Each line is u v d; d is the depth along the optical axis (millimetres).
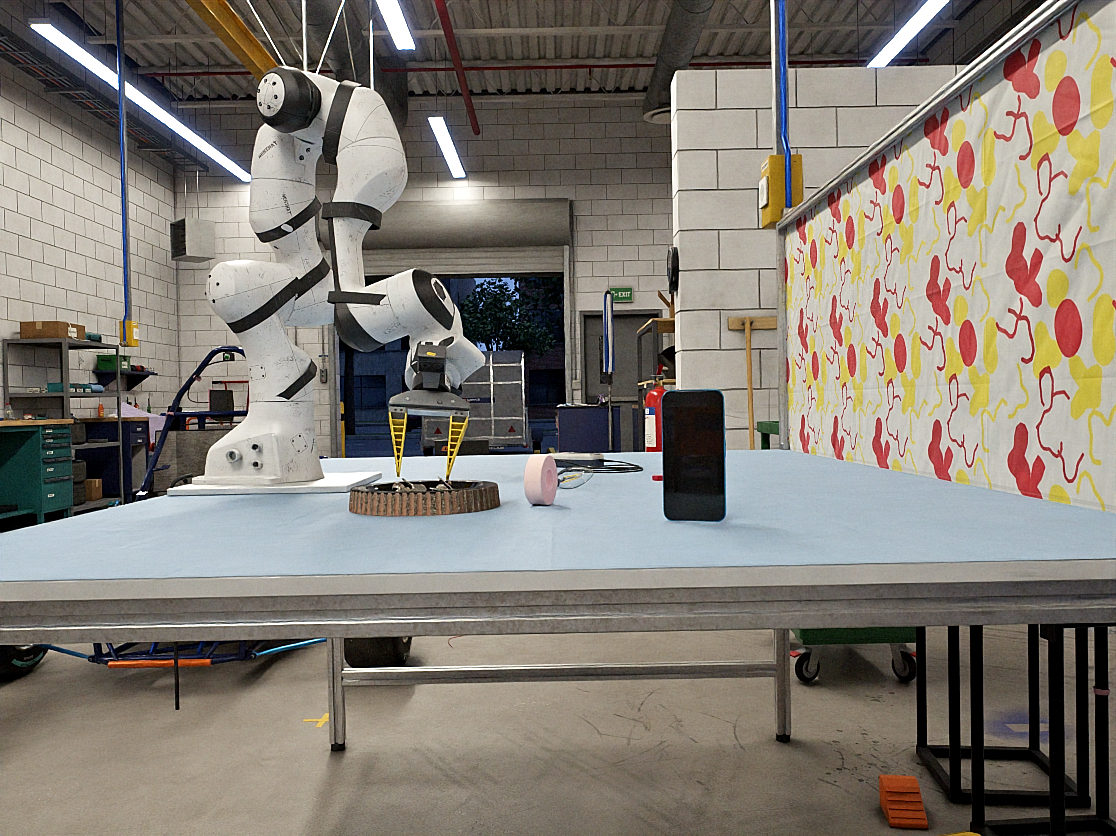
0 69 8086
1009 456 1276
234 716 2789
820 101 4519
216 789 2254
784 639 2484
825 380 2139
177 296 11798
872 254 1807
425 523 1069
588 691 2963
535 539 925
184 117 11754
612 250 11806
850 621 765
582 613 773
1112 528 921
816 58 10635
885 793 2039
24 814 2134
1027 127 1210
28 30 8535
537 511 1167
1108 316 1042
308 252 1594
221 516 1182
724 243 4531
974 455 1383
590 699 2882
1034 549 805
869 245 1824
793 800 2126
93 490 8745
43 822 2090
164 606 764
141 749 2531
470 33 8732
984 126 1330
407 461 2306
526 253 11726
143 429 9503
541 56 10639
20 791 2265
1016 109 1238
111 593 754
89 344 8438
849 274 1950
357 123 1435
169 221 11611
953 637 2087
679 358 4588
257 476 1562
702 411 1034
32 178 8552
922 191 1557
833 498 1250
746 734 2553
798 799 2131
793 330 2417
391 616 773
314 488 1480
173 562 828
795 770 2298
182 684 3128
